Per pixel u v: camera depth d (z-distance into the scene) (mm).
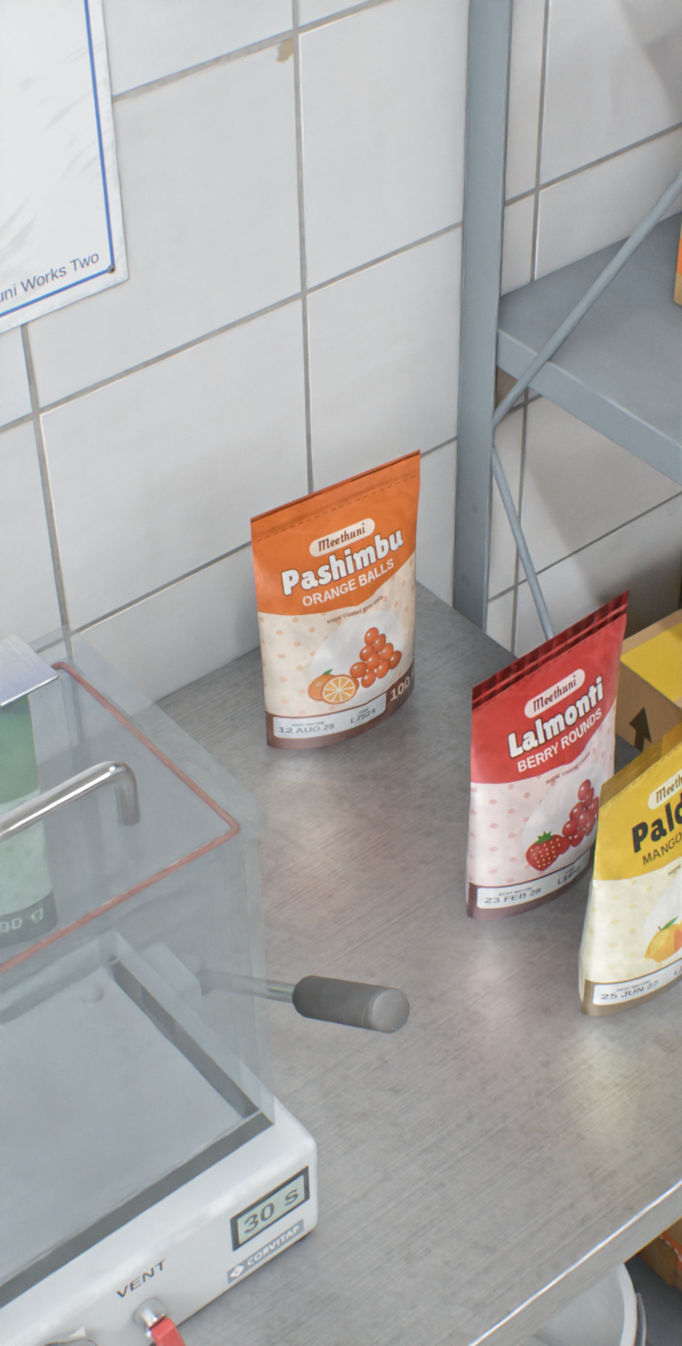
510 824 1236
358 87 1260
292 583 1315
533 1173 1156
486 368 1433
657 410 1340
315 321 1344
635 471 1676
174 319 1263
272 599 1317
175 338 1272
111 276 1208
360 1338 1084
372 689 1382
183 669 1443
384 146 1300
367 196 1314
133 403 1278
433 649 1473
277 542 1296
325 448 1416
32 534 1282
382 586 1351
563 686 1215
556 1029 1228
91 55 1117
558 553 1667
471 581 1569
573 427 1589
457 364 1459
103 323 1228
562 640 1198
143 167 1185
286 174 1260
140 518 1336
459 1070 1207
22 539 1278
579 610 1732
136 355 1259
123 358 1253
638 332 1405
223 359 1308
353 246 1330
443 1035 1226
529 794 1226
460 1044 1221
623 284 1449
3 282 1160
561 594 1701
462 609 1597
